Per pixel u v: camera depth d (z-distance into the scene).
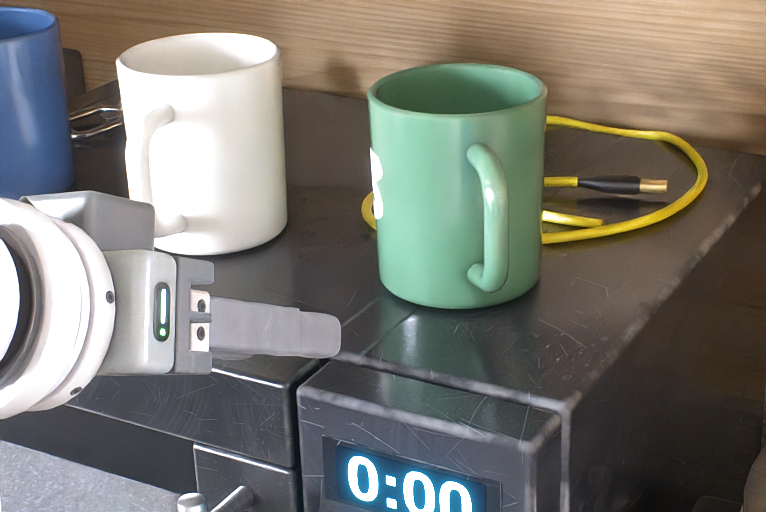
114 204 0.483
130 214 0.490
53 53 0.786
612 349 0.627
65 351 0.435
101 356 0.455
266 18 1.019
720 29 0.859
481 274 0.628
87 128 0.925
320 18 0.996
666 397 0.704
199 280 0.482
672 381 0.709
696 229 0.742
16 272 0.429
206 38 0.759
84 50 1.115
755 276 0.821
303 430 0.615
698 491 0.792
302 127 0.913
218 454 0.647
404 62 0.976
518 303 0.670
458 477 0.581
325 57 1.007
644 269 0.700
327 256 0.727
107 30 1.096
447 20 0.948
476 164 0.612
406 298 0.670
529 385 0.598
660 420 0.702
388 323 0.655
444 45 0.956
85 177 0.843
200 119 0.696
